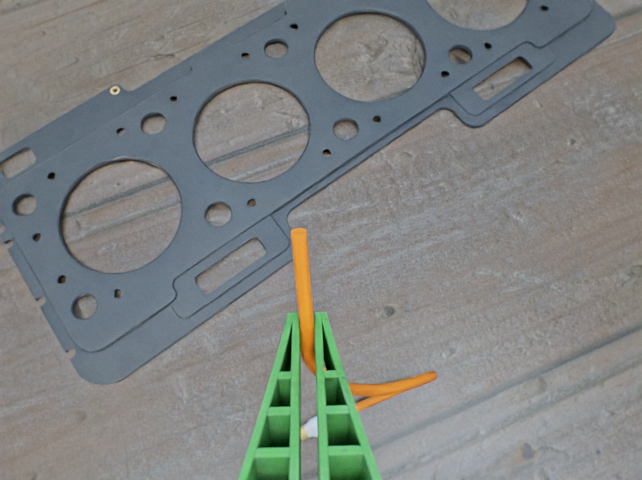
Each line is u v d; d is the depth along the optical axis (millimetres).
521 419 303
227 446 300
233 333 320
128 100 370
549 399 307
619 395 307
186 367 314
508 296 327
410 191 350
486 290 328
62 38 391
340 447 139
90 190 351
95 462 297
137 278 324
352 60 383
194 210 338
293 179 345
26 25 396
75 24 395
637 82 376
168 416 305
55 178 346
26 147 359
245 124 367
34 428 303
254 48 378
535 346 317
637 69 379
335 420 150
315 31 382
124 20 396
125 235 341
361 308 325
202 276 332
